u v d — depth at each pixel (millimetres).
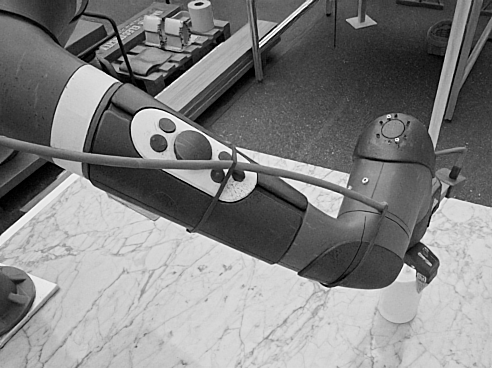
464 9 684
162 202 368
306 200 396
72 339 830
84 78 331
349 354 787
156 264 933
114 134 335
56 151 297
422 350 786
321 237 397
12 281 878
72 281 915
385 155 434
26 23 328
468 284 868
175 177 356
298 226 386
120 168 347
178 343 815
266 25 3160
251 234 386
